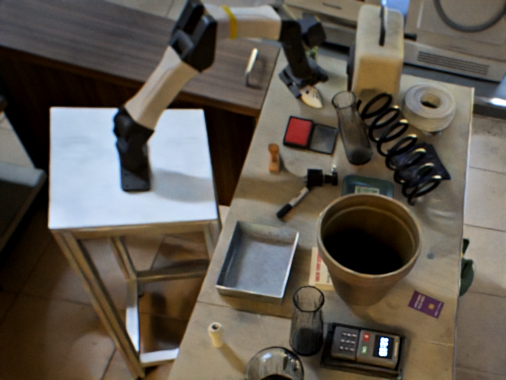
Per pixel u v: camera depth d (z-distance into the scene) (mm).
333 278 1391
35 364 2262
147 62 1827
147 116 1521
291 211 1619
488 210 3030
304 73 1705
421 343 1464
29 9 1851
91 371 2276
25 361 2263
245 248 1528
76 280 2463
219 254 1509
